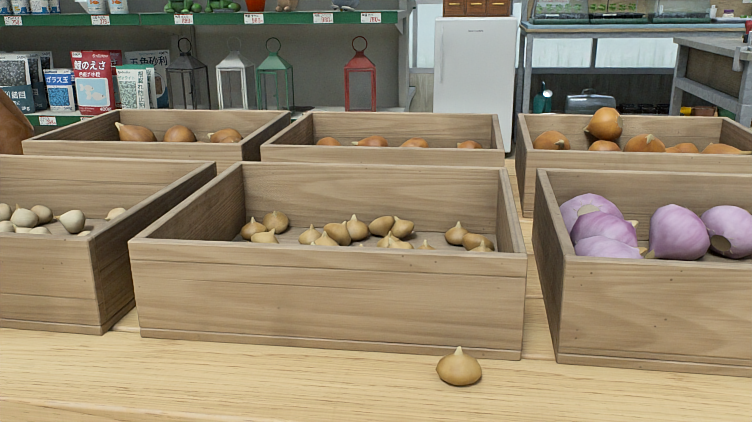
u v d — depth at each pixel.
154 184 0.679
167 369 0.432
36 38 2.748
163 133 0.983
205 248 0.442
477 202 0.635
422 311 0.434
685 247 0.552
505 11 3.852
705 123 0.861
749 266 0.394
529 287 0.545
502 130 3.986
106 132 0.947
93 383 0.418
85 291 0.466
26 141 0.772
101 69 2.392
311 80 2.627
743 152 0.664
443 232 0.650
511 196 0.536
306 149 0.725
